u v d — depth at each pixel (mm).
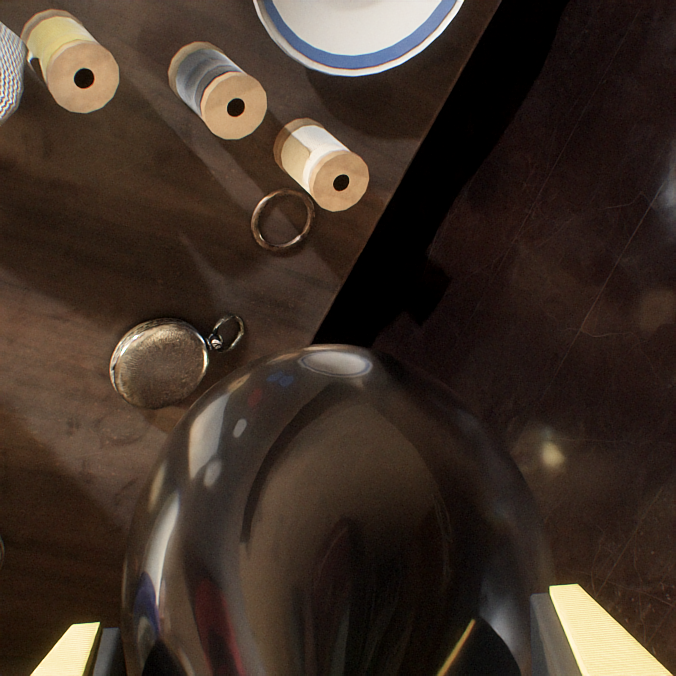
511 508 140
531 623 121
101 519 617
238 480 125
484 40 648
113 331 564
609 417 525
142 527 136
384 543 116
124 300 558
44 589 623
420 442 135
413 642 108
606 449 522
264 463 126
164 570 122
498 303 593
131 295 558
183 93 502
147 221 543
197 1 502
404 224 664
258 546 115
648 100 549
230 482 125
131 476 611
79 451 589
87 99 457
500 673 117
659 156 537
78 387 571
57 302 543
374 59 535
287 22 510
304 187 536
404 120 576
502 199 608
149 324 564
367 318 669
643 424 510
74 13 482
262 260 581
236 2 510
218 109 483
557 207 578
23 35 475
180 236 554
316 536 115
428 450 134
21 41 449
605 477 519
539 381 561
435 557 118
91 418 583
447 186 643
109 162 521
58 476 591
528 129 605
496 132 623
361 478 123
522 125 609
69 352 559
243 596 111
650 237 530
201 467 132
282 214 573
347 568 112
